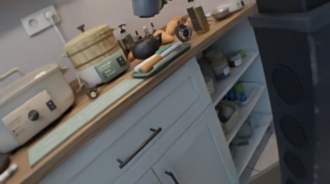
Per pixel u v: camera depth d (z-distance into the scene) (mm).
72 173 425
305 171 294
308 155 269
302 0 178
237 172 1013
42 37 742
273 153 1142
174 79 624
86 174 455
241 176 1108
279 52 239
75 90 841
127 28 1010
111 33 705
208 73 1101
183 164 682
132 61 856
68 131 436
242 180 1081
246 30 1075
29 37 707
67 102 584
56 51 786
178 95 648
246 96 1161
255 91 1158
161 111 604
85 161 446
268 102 1254
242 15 859
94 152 461
